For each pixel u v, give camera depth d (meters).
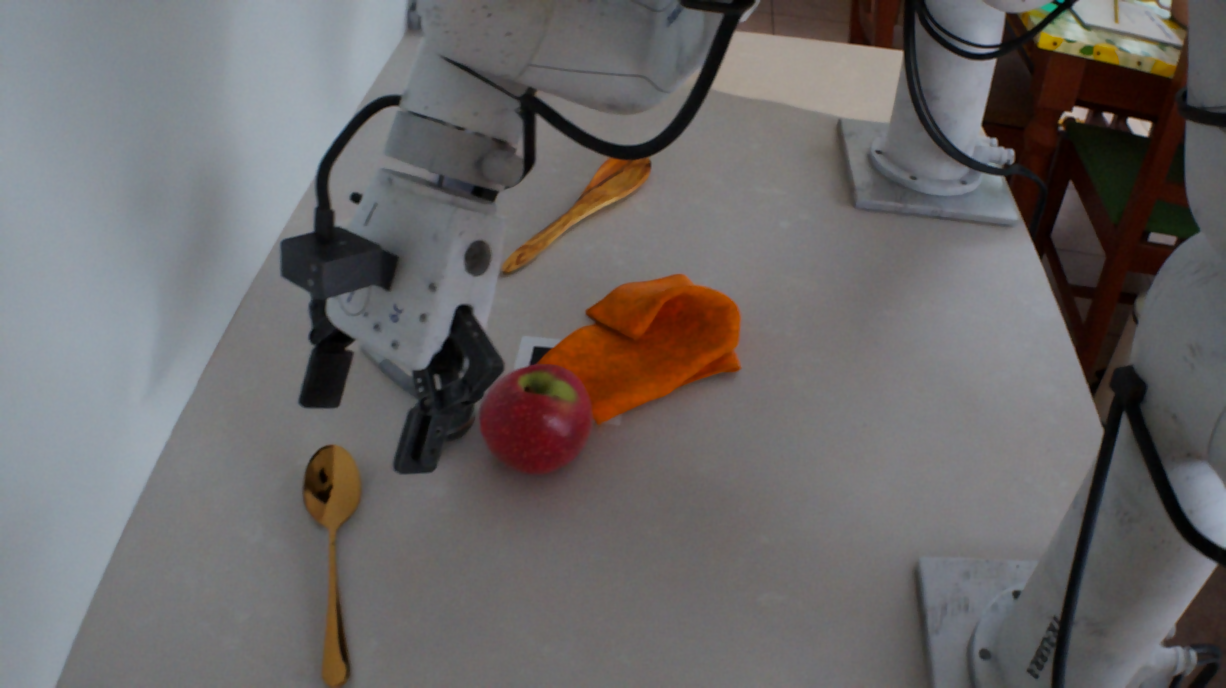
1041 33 1.510
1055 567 0.488
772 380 0.768
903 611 0.606
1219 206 0.301
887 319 0.830
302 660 0.563
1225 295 0.357
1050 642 0.493
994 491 0.685
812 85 1.166
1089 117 2.611
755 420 0.734
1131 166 1.763
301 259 0.520
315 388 0.621
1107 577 0.445
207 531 0.631
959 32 0.867
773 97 1.135
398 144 0.552
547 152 1.015
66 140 0.515
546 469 0.668
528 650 0.579
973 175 0.984
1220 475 0.363
